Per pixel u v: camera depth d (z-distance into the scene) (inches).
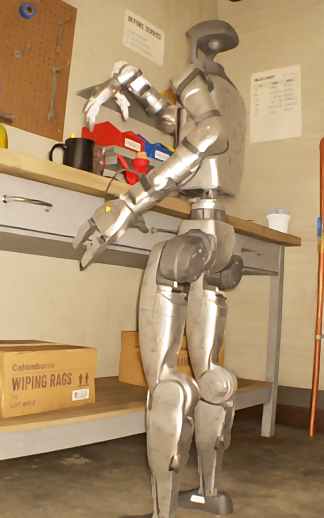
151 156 85.18
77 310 85.12
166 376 47.85
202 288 55.71
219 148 45.43
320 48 101.69
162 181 45.75
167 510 46.17
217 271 52.77
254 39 111.89
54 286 81.50
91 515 50.95
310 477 65.88
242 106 54.05
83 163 55.03
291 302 101.42
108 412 58.72
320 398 95.46
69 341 83.68
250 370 105.41
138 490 59.75
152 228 64.44
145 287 48.58
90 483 61.07
